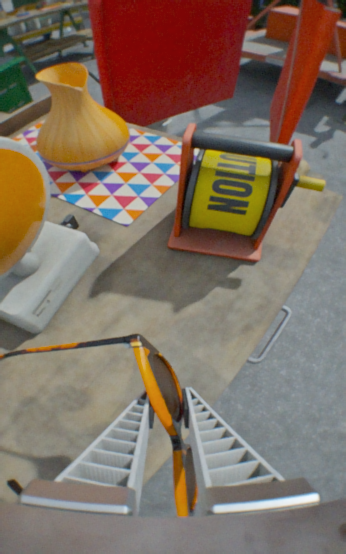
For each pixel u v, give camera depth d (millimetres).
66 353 378
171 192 507
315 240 462
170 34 515
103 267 439
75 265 405
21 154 248
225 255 438
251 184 329
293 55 512
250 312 406
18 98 1310
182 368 370
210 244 443
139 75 588
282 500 53
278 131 596
